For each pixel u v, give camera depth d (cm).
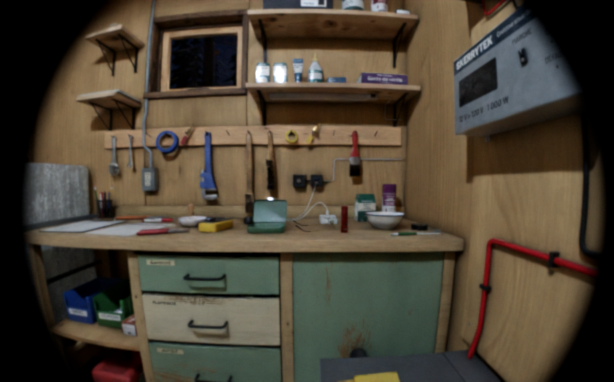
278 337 82.7
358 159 124.5
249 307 81.6
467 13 70.8
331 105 127.6
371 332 84.1
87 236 77.5
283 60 125.3
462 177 80.5
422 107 109.4
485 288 62.9
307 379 85.3
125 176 128.8
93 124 125.9
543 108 37.8
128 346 82.9
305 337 83.9
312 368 85.0
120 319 92.5
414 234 85.4
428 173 105.1
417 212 116.3
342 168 130.5
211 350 82.8
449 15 81.5
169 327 81.9
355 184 131.3
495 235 62.1
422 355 68.8
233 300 81.3
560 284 41.8
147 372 83.9
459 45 77.6
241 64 124.9
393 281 82.7
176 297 81.0
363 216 117.9
